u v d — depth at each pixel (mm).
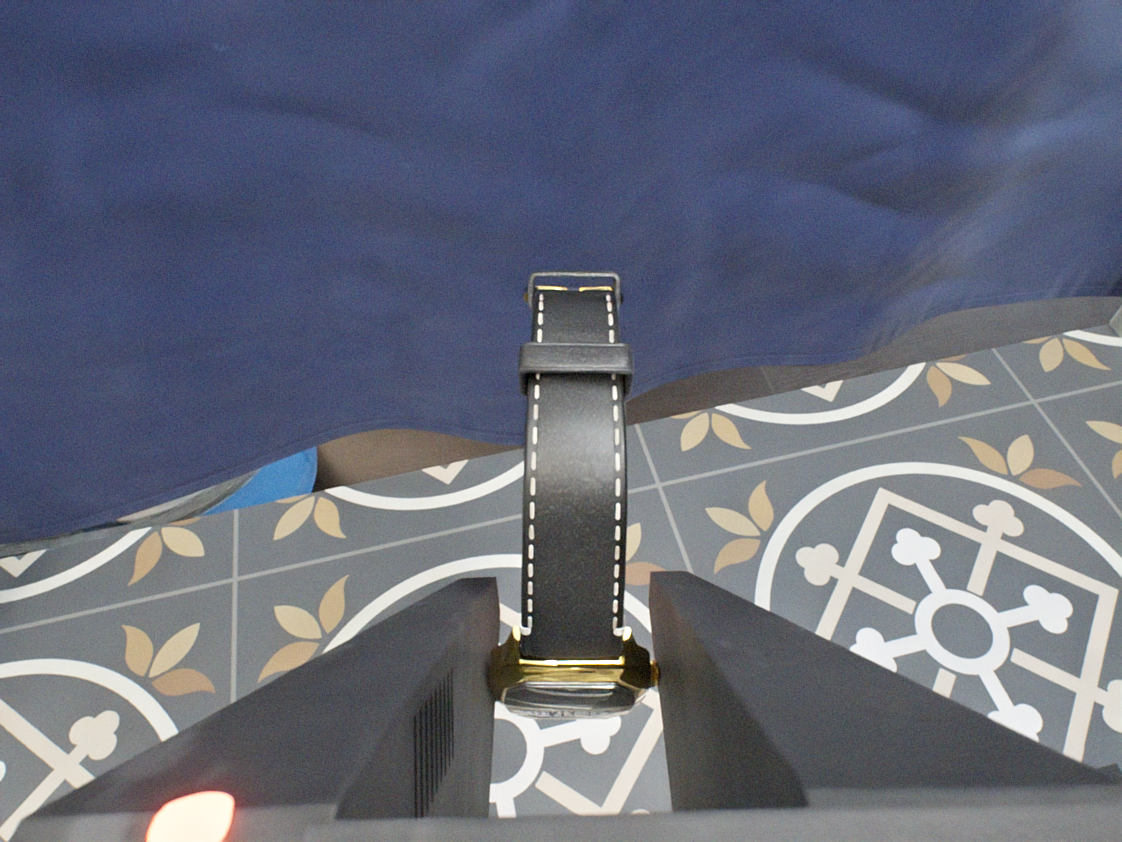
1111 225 367
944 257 353
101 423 299
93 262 249
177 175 240
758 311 352
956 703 62
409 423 361
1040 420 357
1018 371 374
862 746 53
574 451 99
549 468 99
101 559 329
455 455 1325
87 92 213
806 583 313
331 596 316
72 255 244
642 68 236
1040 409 361
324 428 354
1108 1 272
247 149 244
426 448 1335
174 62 217
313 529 334
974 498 334
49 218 233
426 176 250
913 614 304
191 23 212
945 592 309
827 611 305
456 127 234
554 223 264
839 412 363
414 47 217
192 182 244
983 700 284
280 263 280
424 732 73
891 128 282
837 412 363
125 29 206
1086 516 327
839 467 345
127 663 302
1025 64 275
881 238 321
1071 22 271
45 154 219
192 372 298
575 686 113
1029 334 1448
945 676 289
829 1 247
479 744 111
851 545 322
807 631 89
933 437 353
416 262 281
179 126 230
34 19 195
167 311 273
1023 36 263
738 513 333
